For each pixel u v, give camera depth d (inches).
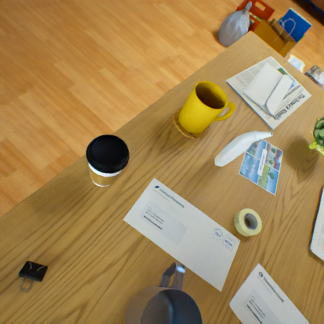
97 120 53.28
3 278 12.86
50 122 49.38
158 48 71.24
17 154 44.38
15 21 58.17
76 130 50.50
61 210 15.32
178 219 17.61
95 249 14.95
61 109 51.56
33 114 48.94
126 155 13.74
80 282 13.92
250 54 31.15
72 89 54.78
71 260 14.26
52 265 13.84
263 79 28.76
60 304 13.16
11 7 59.73
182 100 23.32
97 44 63.75
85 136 50.57
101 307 13.71
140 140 19.67
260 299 16.93
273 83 29.08
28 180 42.99
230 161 20.08
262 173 22.41
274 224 20.29
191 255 16.72
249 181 21.51
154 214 17.18
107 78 59.64
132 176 18.00
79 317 13.18
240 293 16.66
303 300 18.03
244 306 16.34
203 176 20.12
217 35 85.01
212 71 26.92
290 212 21.45
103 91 57.43
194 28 82.23
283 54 76.78
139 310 11.31
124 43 67.37
